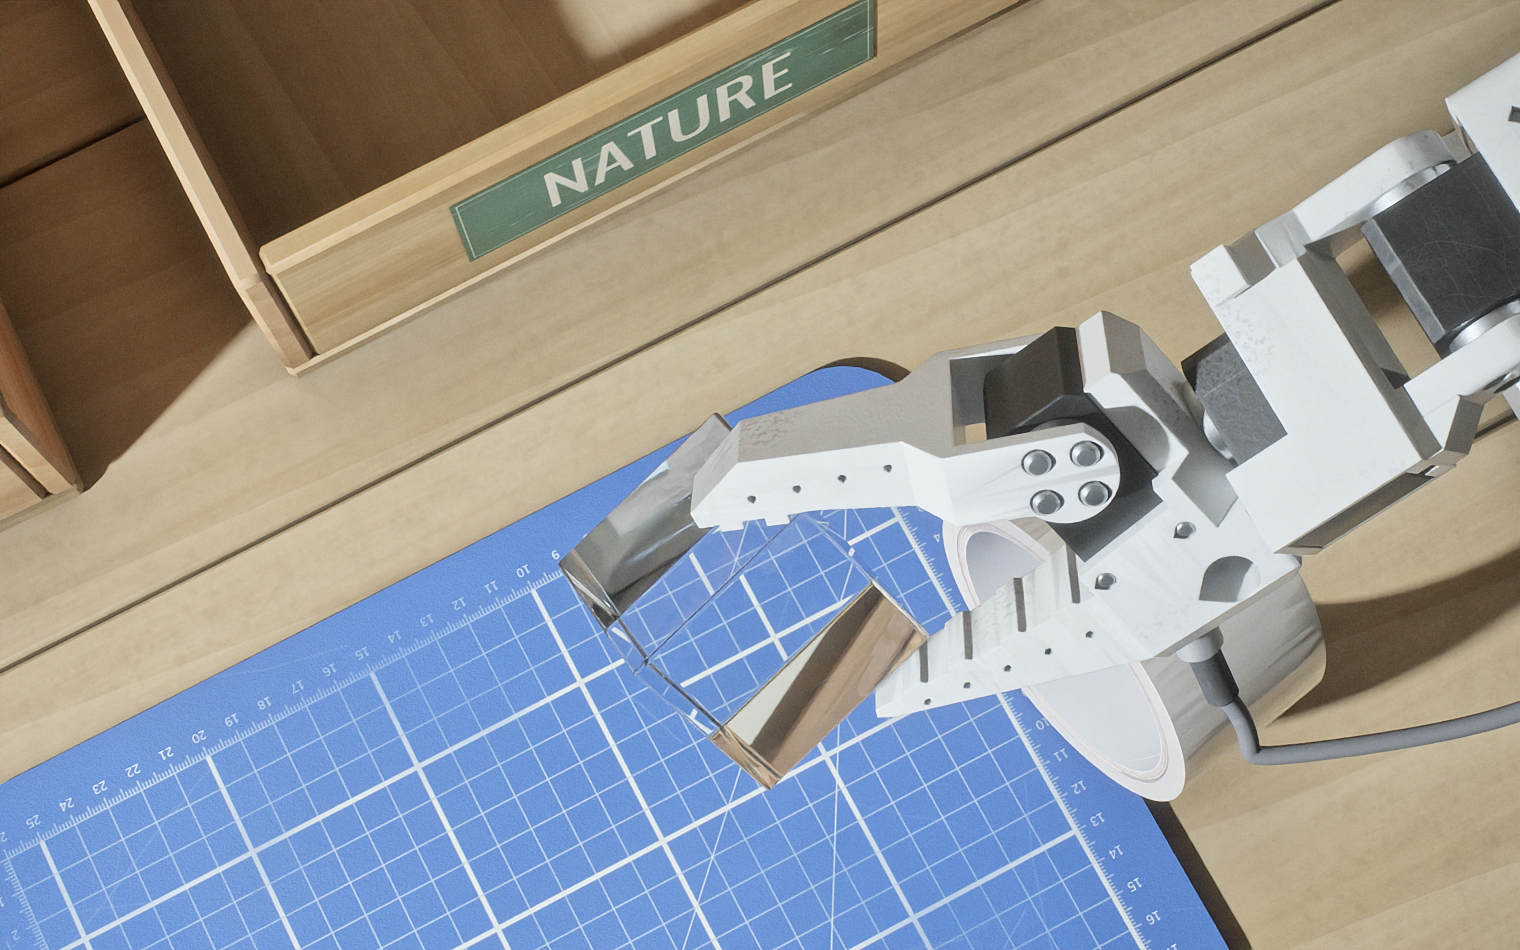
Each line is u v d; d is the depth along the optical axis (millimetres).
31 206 797
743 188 792
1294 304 545
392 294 758
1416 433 537
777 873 729
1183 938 721
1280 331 546
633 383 775
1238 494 548
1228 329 551
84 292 789
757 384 774
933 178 791
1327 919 725
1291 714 741
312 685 749
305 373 776
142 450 774
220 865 735
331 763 742
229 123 794
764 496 569
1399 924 724
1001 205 788
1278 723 741
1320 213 547
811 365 775
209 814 739
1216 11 803
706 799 736
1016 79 799
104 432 776
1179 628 574
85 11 815
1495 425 769
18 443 719
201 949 728
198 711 747
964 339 776
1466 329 535
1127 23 803
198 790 741
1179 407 555
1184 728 660
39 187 799
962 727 739
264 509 768
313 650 751
